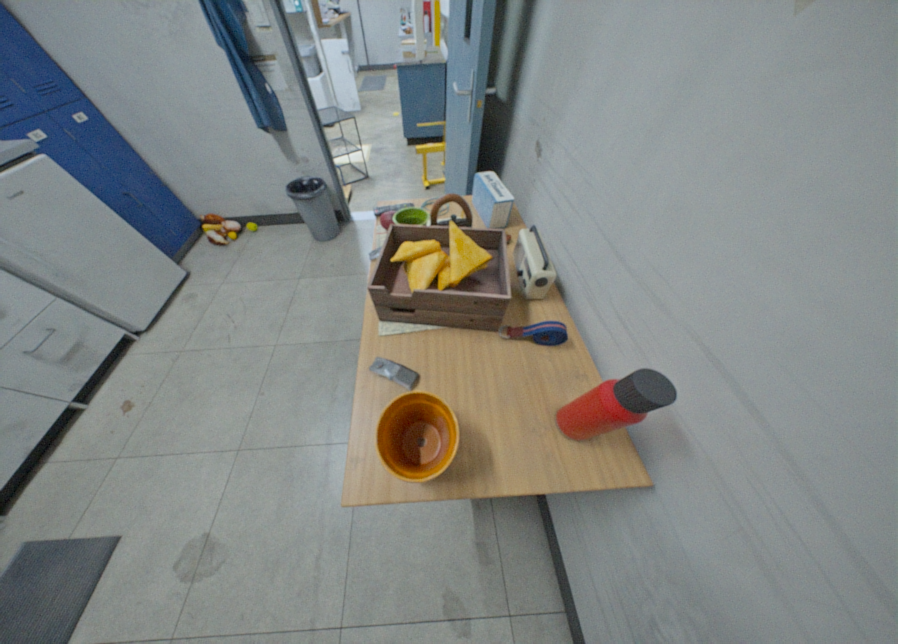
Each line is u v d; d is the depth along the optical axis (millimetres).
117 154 1587
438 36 3723
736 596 339
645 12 414
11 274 1117
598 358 590
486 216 889
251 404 1284
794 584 281
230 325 1592
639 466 458
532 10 787
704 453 369
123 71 1395
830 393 248
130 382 1382
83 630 843
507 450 482
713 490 360
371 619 834
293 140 1714
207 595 882
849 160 227
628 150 467
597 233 565
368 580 889
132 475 1113
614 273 523
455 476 460
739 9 296
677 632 429
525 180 926
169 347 1510
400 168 2836
